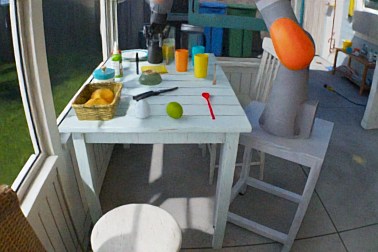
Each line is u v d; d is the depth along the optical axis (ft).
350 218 5.013
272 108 3.901
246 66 7.385
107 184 6.039
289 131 3.802
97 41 16.739
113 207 5.419
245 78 7.649
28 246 1.692
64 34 16.372
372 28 10.622
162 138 3.561
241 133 3.930
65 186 3.750
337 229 4.792
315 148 3.589
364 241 4.410
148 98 4.070
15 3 2.419
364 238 4.476
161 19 4.094
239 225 4.625
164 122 3.427
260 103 4.872
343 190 5.829
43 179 2.969
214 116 3.576
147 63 5.676
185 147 7.465
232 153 3.654
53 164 3.247
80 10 15.782
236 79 7.654
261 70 6.134
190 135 3.557
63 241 3.559
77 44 16.741
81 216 4.513
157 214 3.313
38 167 3.122
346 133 8.254
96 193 3.988
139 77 4.638
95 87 3.981
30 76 2.908
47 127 3.228
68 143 3.804
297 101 3.693
